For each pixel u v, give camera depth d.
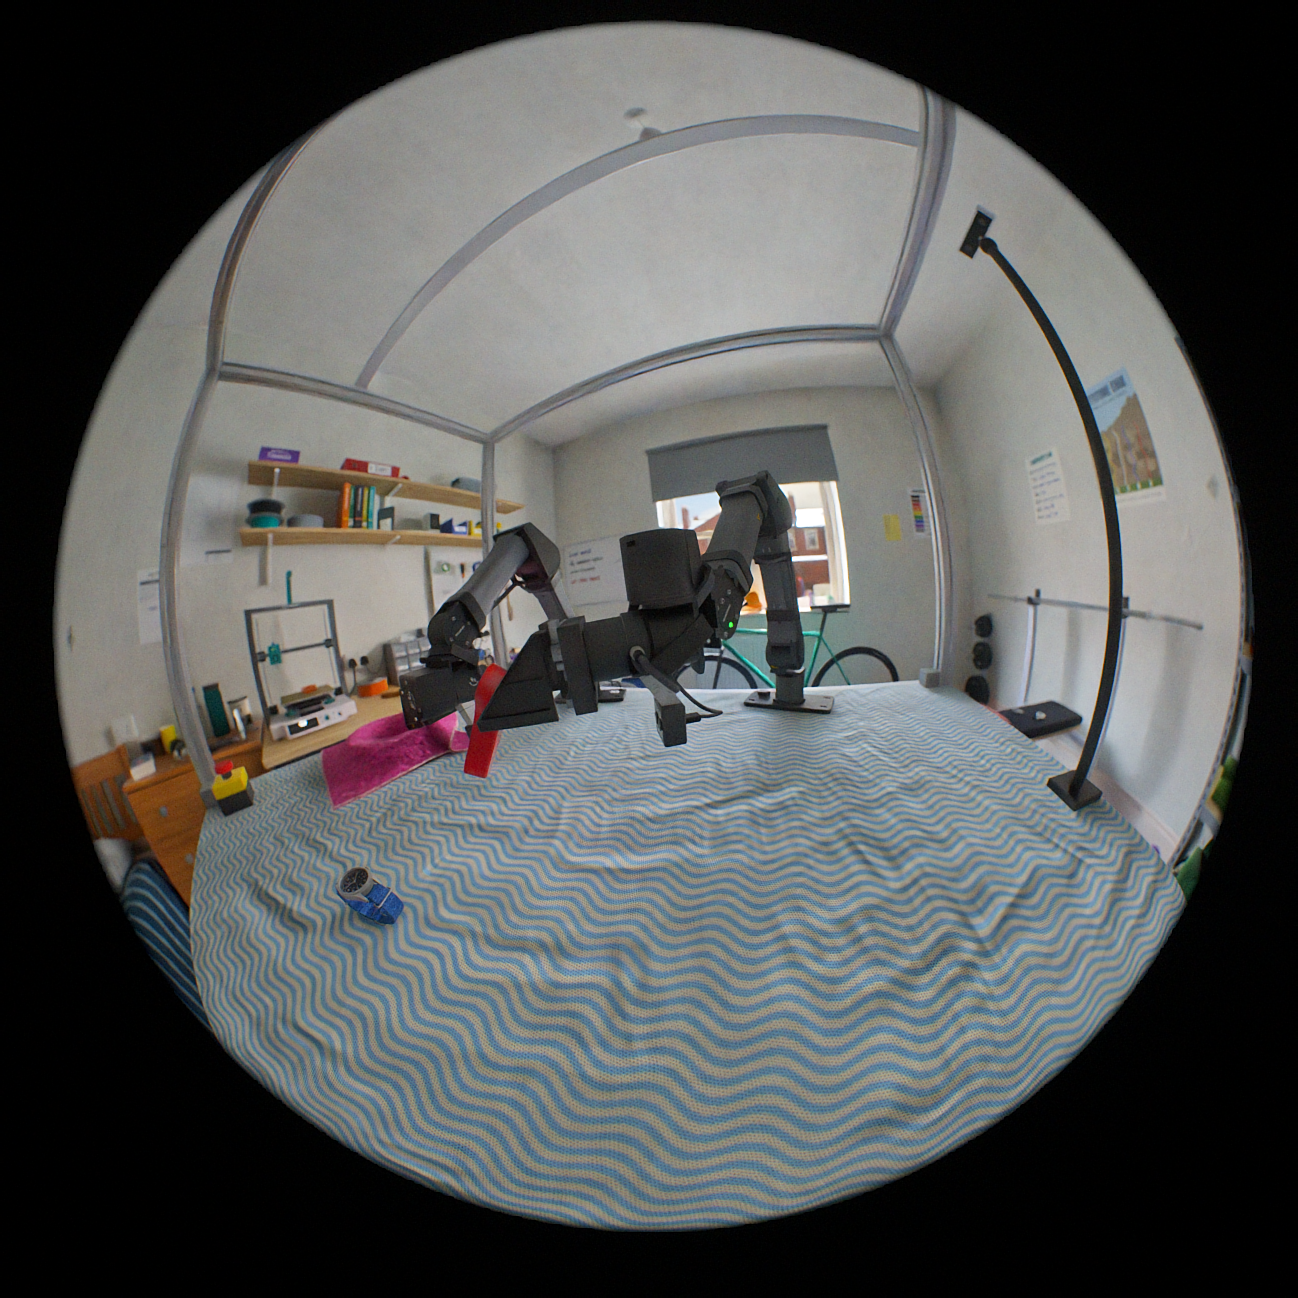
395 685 1.245
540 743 0.513
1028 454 0.681
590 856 0.245
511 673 0.221
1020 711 0.700
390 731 0.466
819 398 1.812
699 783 0.364
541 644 0.224
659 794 0.350
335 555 0.972
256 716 0.528
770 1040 0.056
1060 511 0.562
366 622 1.165
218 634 0.382
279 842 0.125
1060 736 0.590
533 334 1.168
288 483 0.629
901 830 0.192
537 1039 0.061
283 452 0.505
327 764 0.329
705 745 0.466
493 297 0.807
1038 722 0.582
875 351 1.197
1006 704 1.133
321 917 0.080
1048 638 0.769
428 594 1.573
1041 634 0.830
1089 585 0.440
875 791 0.262
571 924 0.162
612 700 0.717
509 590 0.568
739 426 2.106
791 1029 0.060
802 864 0.199
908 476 1.664
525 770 0.417
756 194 0.342
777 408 1.962
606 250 0.676
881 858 0.171
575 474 2.698
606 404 2.124
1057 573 0.667
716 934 0.147
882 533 1.841
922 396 1.432
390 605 1.314
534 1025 0.070
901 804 0.225
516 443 2.257
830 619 2.098
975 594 1.540
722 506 0.410
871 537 1.882
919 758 0.287
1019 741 0.210
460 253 0.186
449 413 1.546
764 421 2.025
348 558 1.048
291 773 0.267
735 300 1.023
